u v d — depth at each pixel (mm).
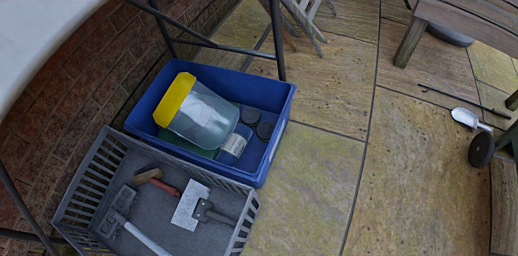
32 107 414
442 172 719
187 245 646
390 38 1094
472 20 571
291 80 961
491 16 518
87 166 613
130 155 814
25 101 389
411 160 754
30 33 51
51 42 62
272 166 776
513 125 696
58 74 470
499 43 573
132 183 755
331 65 997
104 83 644
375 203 690
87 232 633
